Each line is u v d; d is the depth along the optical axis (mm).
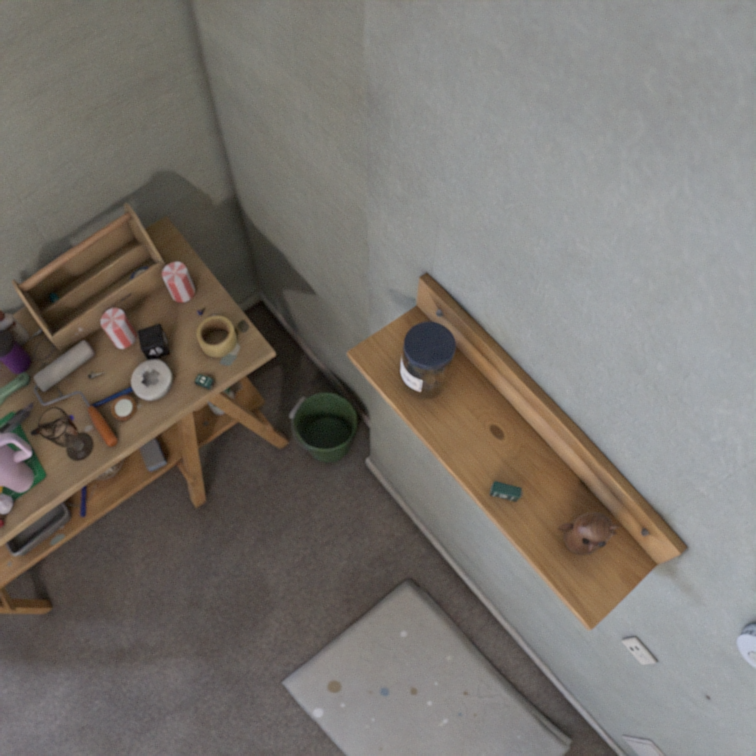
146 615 2094
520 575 1617
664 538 852
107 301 1640
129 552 2193
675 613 987
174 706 1955
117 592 2126
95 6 1226
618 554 922
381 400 1721
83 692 1955
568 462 977
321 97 1178
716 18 371
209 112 1736
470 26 599
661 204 545
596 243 658
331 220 1527
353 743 1911
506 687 1989
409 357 933
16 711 1896
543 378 930
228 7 1245
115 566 2168
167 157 1765
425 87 733
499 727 1928
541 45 540
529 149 654
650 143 511
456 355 1070
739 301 529
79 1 1185
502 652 2056
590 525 841
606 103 524
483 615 2114
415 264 1060
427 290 1038
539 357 905
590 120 554
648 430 775
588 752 1886
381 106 841
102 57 1356
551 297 791
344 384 2390
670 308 618
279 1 1062
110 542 2207
